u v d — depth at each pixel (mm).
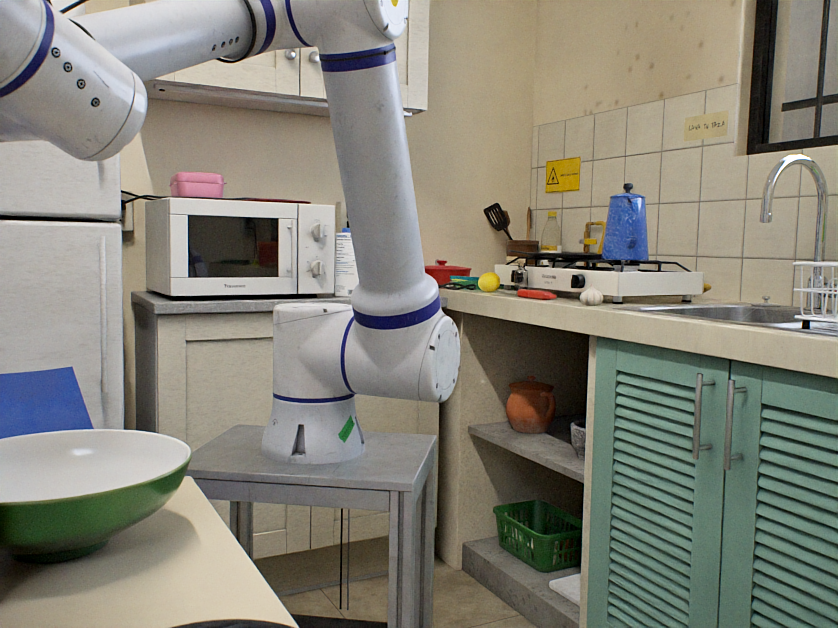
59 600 657
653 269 2200
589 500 1876
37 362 1658
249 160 2475
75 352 1691
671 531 1633
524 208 2986
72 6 870
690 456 1575
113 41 867
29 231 1630
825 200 1805
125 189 2311
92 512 672
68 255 1668
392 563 1328
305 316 1404
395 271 1281
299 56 2223
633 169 2491
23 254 1628
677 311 1867
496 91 2881
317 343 1398
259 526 2162
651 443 1670
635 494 1721
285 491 1347
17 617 628
